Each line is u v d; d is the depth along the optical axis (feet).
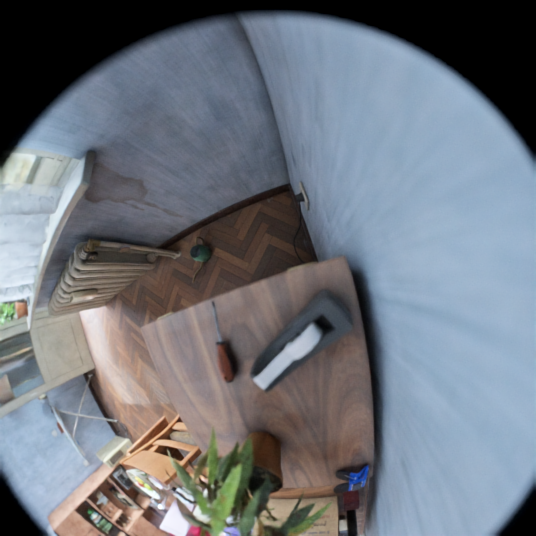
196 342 1.077
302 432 1.076
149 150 1.085
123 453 5.235
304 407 1.031
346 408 0.982
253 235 3.333
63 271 1.801
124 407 5.615
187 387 1.176
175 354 1.134
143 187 1.603
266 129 1.367
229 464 0.645
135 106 0.473
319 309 0.713
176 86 0.471
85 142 0.467
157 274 3.929
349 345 0.905
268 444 1.016
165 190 1.892
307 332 0.737
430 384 0.410
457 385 0.275
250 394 1.080
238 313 0.984
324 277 0.861
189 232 3.471
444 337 0.324
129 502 4.194
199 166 1.712
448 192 0.171
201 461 0.609
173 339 1.111
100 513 2.373
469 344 0.231
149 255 3.134
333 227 1.170
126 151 0.918
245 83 0.655
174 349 1.127
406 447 0.595
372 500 1.415
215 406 1.161
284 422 1.082
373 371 1.135
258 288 0.935
